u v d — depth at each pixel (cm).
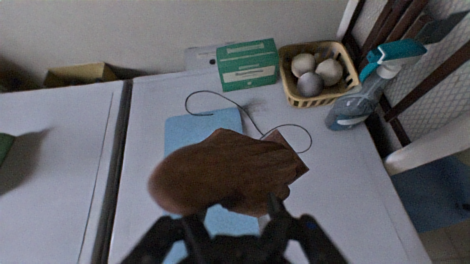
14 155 55.3
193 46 74.0
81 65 74.6
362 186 48.4
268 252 11.4
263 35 73.8
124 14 60.7
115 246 45.1
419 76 43.9
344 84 59.4
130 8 59.4
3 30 61.4
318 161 51.6
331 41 60.7
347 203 46.9
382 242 43.3
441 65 37.7
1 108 62.4
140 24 64.0
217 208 47.3
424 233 127.0
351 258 42.2
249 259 11.0
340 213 46.0
